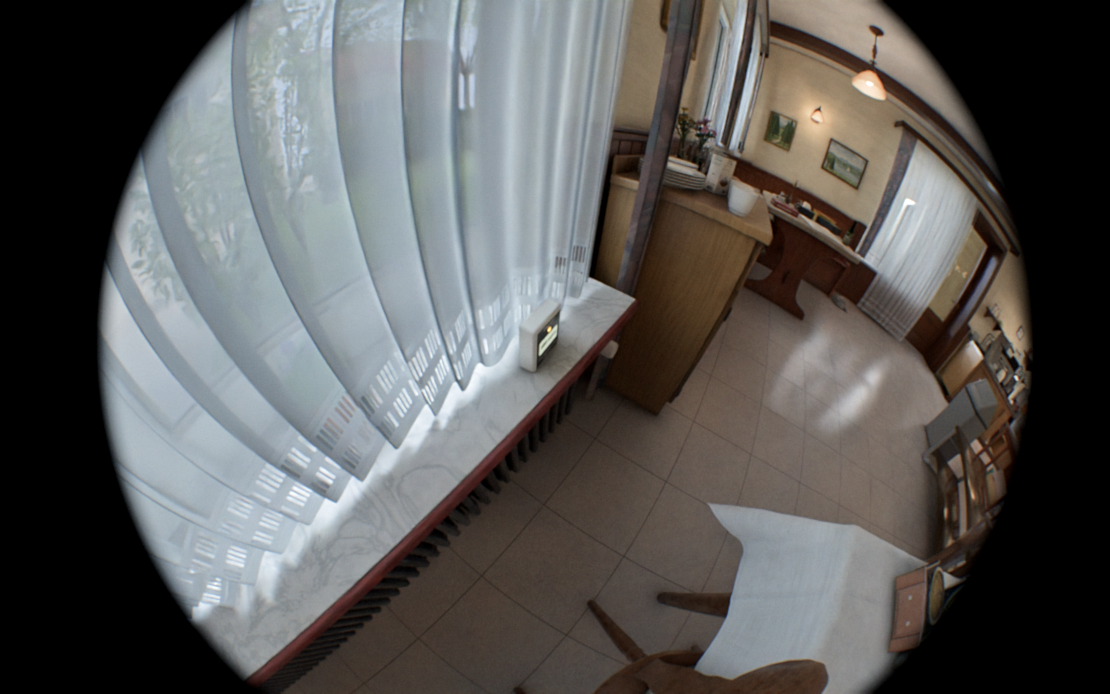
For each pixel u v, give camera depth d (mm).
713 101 1539
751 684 82
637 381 1109
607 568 716
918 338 1956
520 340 463
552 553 744
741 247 600
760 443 1071
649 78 633
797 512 815
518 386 486
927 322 1760
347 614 295
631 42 468
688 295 774
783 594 195
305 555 213
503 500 856
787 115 1860
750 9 496
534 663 465
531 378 501
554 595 642
